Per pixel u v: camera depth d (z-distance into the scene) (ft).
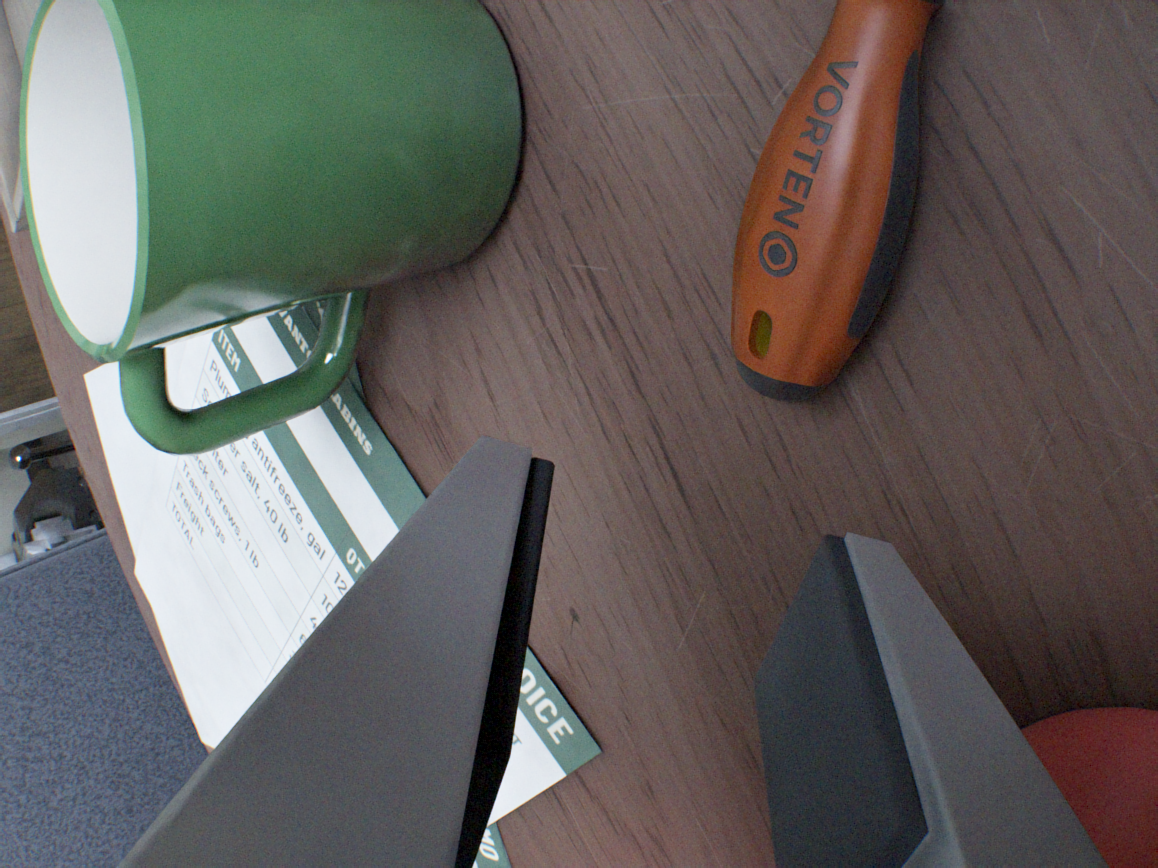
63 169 0.661
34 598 2.635
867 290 0.495
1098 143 0.438
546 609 0.841
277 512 1.134
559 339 0.741
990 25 0.458
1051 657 0.530
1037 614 0.531
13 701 2.440
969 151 0.489
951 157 0.497
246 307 0.608
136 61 0.468
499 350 0.791
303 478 1.064
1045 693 0.538
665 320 0.667
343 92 0.571
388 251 0.665
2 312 5.047
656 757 0.797
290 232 0.577
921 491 0.568
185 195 0.503
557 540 0.806
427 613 0.178
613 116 0.648
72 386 1.641
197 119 0.497
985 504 0.540
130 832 2.424
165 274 0.521
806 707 0.233
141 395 0.666
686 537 0.708
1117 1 0.405
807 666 0.241
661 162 0.632
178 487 1.347
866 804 0.183
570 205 0.697
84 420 1.634
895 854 0.168
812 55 0.536
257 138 0.529
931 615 0.229
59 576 2.716
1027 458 0.514
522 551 0.213
